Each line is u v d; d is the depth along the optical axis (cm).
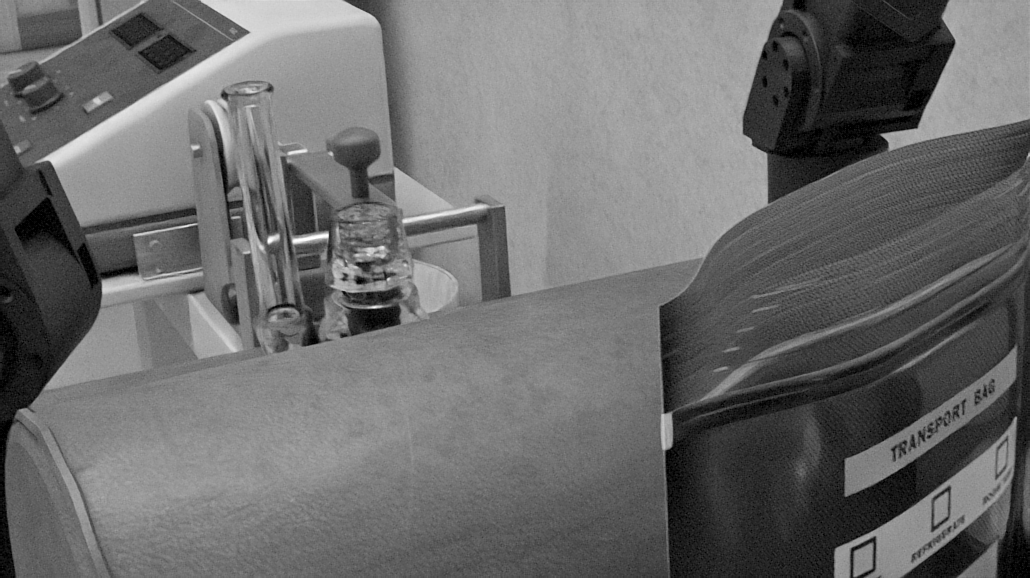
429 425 47.5
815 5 87.5
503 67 188.1
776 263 37.9
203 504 44.7
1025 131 42.1
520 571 46.3
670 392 32.9
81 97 139.5
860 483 36.0
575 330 51.1
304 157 107.8
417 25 210.0
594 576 46.9
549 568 46.5
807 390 34.4
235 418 47.0
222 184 123.9
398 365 49.4
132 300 133.3
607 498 47.6
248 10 139.9
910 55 86.3
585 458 47.8
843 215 39.6
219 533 44.3
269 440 46.4
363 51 136.6
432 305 205.4
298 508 45.2
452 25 199.5
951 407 38.0
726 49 144.0
